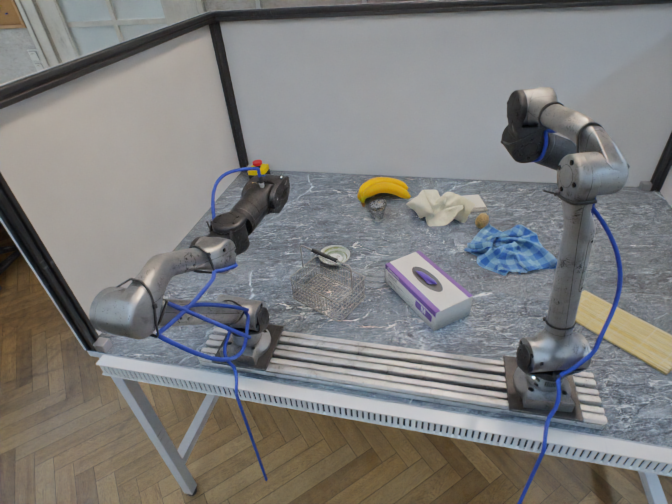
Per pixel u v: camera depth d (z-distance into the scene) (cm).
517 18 128.4
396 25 137.1
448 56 139.1
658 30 122.3
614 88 133.6
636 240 126.2
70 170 97.1
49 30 249.7
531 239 129.4
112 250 112.1
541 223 136.6
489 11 129.0
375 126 159.2
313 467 162.7
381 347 96.7
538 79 137.1
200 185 151.7
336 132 164.3
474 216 142.5
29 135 86.7
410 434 170.6
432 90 146.7
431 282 106.8
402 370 91.3
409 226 140.4
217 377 97.2
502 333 101.4
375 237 136.7
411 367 91.9
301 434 173.9
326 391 92.4
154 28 236.2
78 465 169.9
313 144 169.7
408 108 152.3
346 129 162.6
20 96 81.1
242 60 155.8
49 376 207.1
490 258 122.3
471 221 140.2
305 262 128.8
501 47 134.0
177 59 132.5
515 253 119.8
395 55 142.6
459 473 157.2
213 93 155.0
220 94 160.0
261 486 158.4
